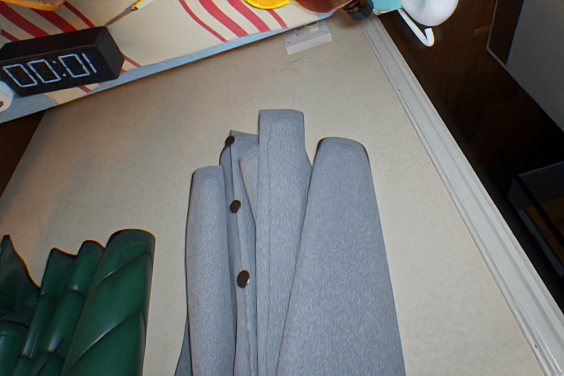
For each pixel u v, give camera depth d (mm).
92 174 858
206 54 452
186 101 967
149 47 427
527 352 447
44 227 780
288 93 889
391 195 636
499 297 494
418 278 534
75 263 581
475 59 1994
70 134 990
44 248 740
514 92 2296
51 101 454
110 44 397
